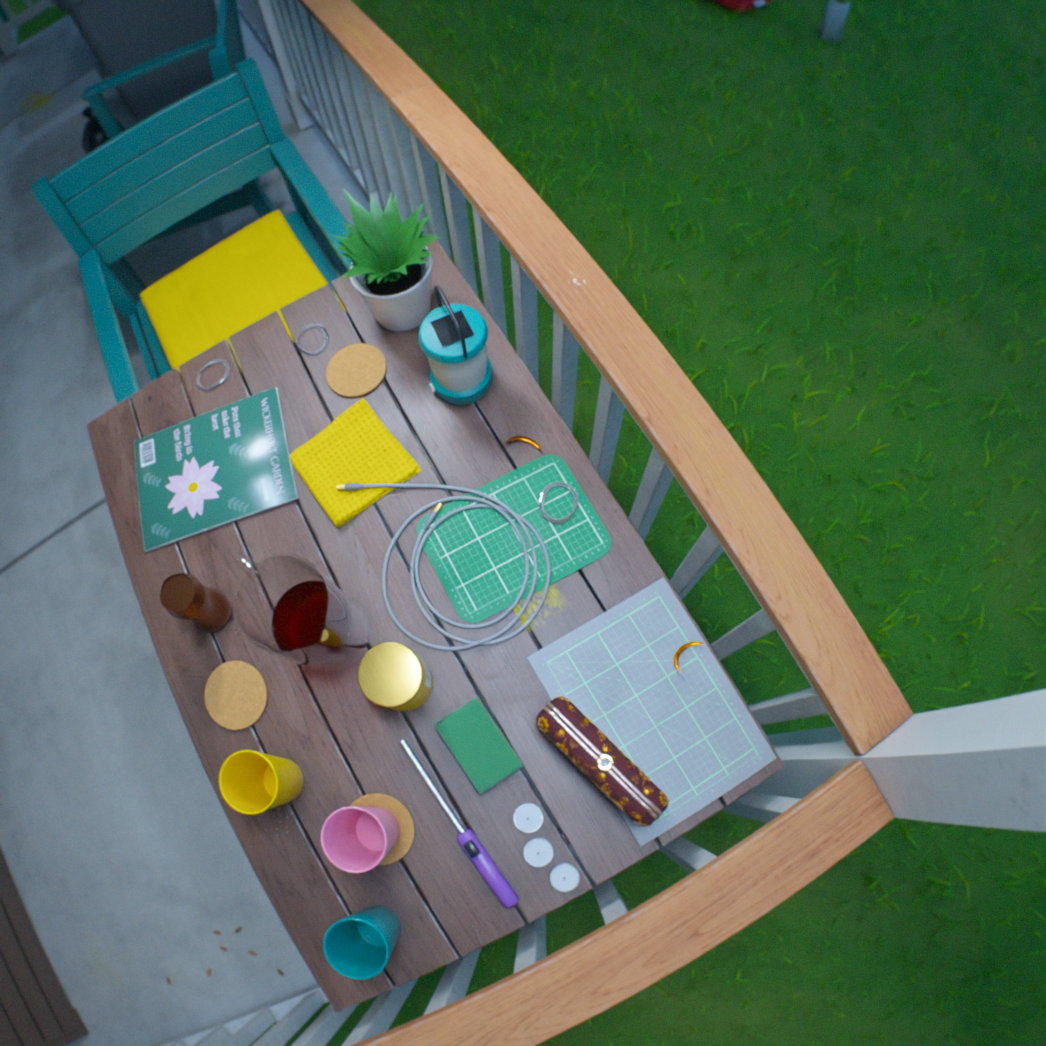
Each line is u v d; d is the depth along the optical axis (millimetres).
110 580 1728
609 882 994
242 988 1392
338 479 1021
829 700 741
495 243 1166
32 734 1588
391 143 1436
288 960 1422
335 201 2129
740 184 2095
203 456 1037
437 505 1001
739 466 830
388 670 839
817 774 880
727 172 2123
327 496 1005
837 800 703
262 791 868
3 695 1621
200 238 2105
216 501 1012
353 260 976
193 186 1361
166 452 1042
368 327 1112
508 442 1041
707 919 667
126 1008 1352
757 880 679
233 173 1397
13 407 1921
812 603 775
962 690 1540
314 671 938
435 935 823
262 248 1488
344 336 1107
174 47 1789
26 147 2400
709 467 830
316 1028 883
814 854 685
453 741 879
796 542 799
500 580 973
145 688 1635
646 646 940
